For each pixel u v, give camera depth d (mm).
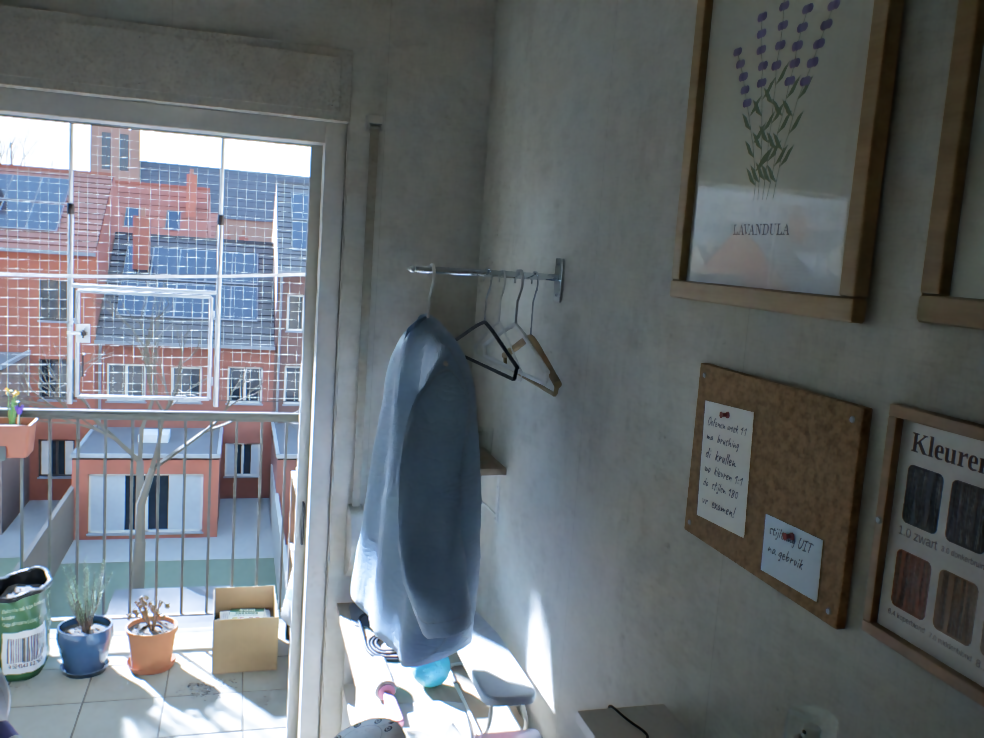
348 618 2360
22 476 3790
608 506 1548
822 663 978
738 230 1152
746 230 1134
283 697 3586
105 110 2161
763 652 1087
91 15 2097
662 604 1344
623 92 1541
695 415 1265
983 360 780
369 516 1913
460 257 2424
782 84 1068
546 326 1889
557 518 1790
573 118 1772
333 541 2441
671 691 1308
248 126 2256
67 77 2088
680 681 1283
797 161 1034
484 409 2340
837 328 971
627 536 1470
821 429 973
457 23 2331
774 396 1060
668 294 1356
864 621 895
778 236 1066
